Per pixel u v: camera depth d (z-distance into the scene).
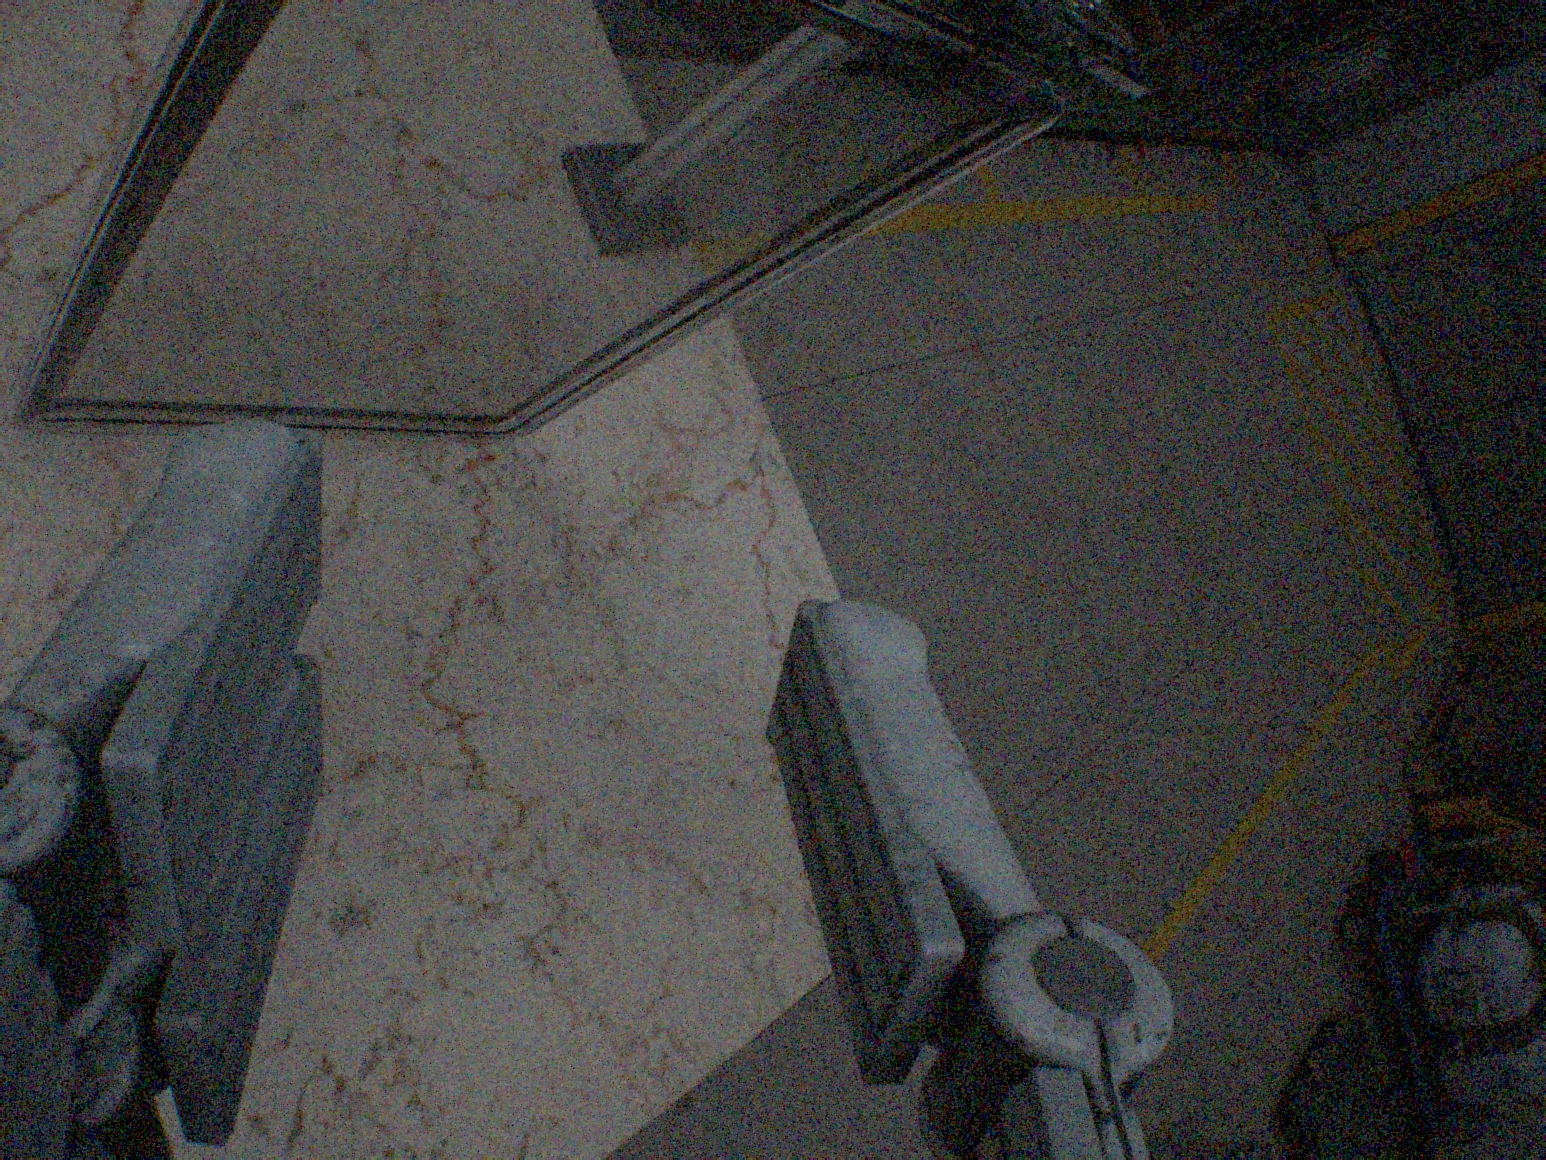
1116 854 2.118
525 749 0.484
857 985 0.094
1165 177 3.139
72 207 0.399
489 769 0.470
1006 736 1.969
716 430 0.609
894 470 1.937
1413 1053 2.625
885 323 2.025
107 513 0.386
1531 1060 2.467
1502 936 2.518
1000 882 0.090
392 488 0.471
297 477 0.097
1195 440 2.806
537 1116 0.442
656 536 0.563
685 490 0.583
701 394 0.608
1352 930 2.714
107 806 0.072
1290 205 3.934
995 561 2.074
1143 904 2.143
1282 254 3.704
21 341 0.376
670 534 0.570
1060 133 2.734
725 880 0.539
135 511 0.394
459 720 0.466
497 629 0.489
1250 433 3.076
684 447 0.590
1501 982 2.471
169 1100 0.348
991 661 1.992
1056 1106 0.072
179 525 0.084
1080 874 2.023
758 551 0.608
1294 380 3.447
